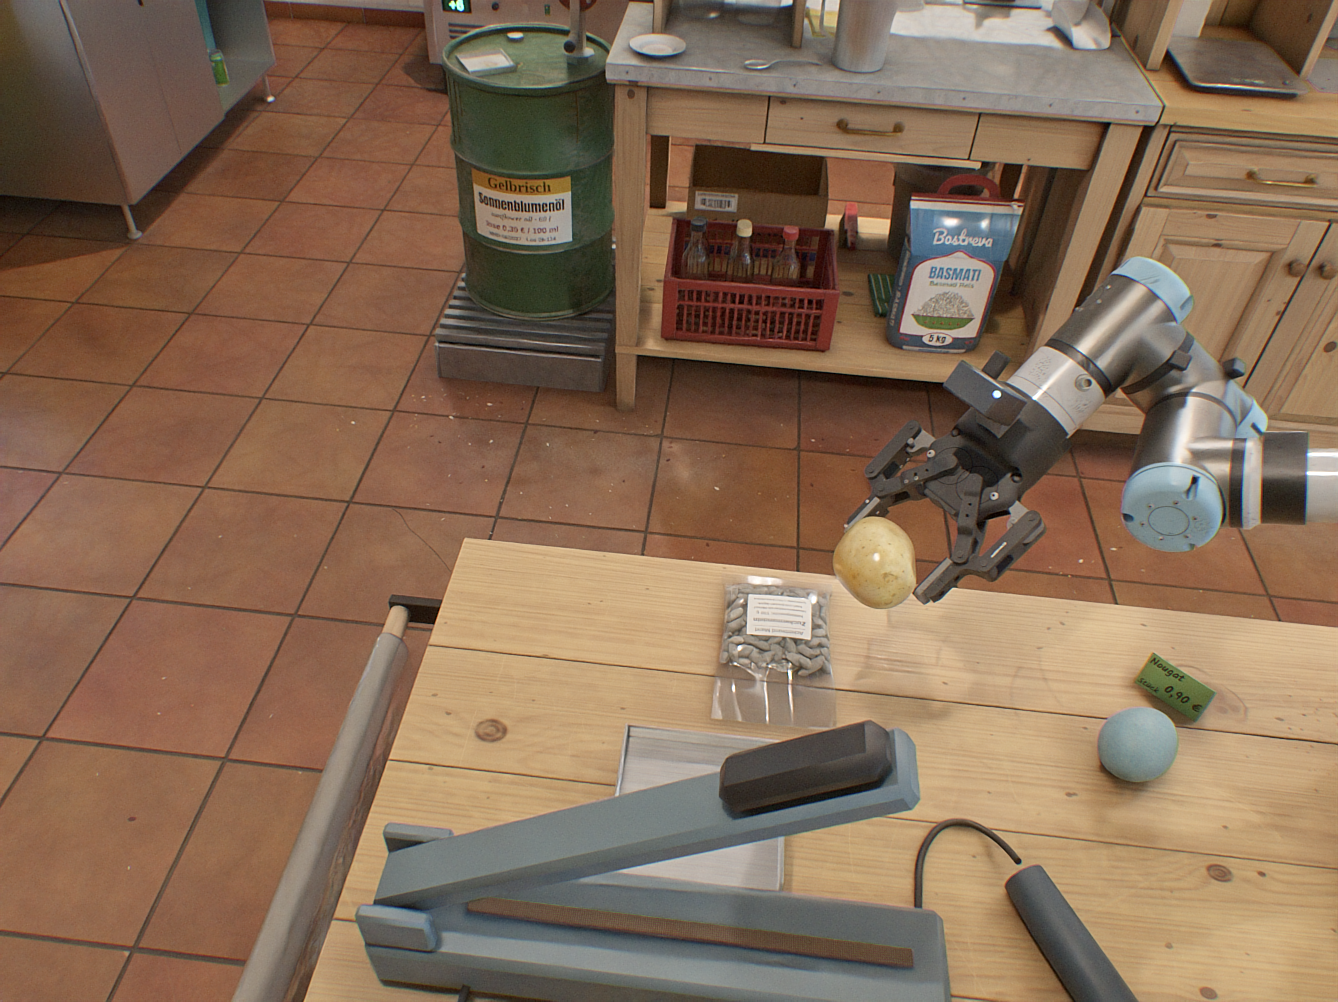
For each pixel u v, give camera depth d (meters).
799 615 0.959
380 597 2.071
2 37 2.674
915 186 2.582
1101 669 0.963
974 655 0.969
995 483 0.766
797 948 0.697
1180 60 1.998
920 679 0.946
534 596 1.004
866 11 1.873
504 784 0.851
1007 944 0.767
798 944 0.699
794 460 2.432
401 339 2.741
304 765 1.783
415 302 2.876
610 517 2.267
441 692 0.916
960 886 0.800
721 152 2.784
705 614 0.995
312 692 1.895
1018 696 0.936
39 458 2.341
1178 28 2.159
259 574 2.105
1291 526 2.326
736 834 0.569
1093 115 1.914
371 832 0.815
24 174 2.944
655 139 2.779
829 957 0.697
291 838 1.682
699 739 0.822
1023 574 2.184
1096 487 2.401
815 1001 0.677
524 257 2.481
